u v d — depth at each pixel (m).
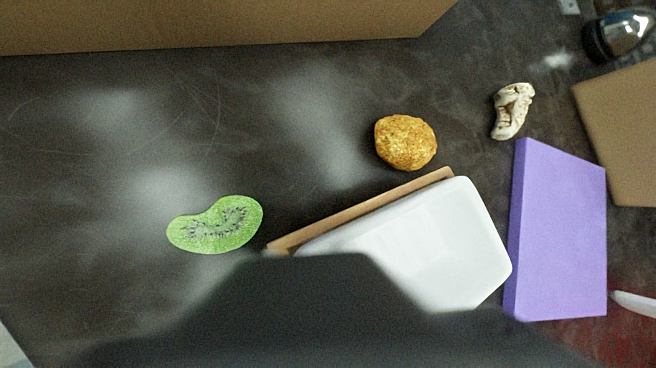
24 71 0.092
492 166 0.200
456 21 0.200
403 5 0.134
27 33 0.084
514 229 0.195
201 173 0.113
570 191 0.226
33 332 0.086
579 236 0.225
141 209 0.102
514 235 0.193
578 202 0.230
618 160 0.260
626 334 0.263
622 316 0.264
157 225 0.104
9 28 0.080
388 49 0.167
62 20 0.083
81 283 0.092
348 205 0.142
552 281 0.200
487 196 0.193
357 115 0.151
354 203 0.144
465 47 0.201
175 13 0.094
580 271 0.219
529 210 0.197
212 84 0.119
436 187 0.107
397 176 0.159
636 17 0.259
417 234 0.129
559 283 0.204
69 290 0.091
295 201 0.129
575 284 0.214
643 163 0.246
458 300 0.109
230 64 0.123
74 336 0.090
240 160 0.120
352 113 0.150
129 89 0.105
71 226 0.093
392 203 0.110
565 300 0.205
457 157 0.184
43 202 0.090
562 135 0.251
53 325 0.088
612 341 0.249
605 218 0.249
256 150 0.124
